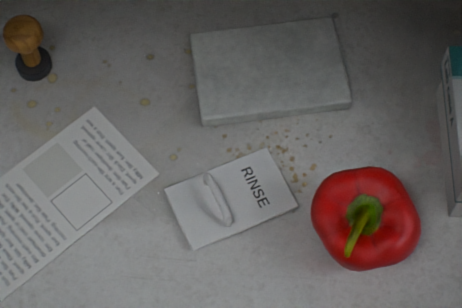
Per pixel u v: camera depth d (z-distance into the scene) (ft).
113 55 2.671
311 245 2.369
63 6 2.762
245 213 2.388
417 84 2.578
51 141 2.536
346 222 2.193
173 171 2.487
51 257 2.376
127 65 2.653
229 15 2.718
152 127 2.553
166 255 2.375
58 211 2.436
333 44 2.592
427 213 2.395
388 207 2.172
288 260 2.353
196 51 2.602
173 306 2.310
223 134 2.532
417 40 2.647
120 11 2.744
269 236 2.386
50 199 2.454
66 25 2.729
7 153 2.537
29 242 2.399
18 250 2.390
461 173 2.201
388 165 2.465
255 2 2.736
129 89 2.615
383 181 2.188
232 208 2.396
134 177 2.473
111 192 2.455
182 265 2.360
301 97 2.516
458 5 2.697
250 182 2.428
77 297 2.333
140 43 2.687
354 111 2.547
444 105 2.453
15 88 2.634
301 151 2.497
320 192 2.222
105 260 2.376
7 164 2.521
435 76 2.588
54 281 2.356
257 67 2.568
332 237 2.175
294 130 2.528
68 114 2.586
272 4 2.730
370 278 2.320
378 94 2.569
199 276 2.344
